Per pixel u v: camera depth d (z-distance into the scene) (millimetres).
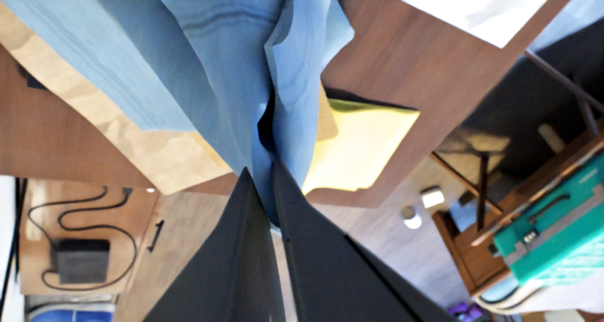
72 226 1022
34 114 336
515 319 4211
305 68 128
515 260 1554
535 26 391
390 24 352
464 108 459
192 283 73
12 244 468
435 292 3639
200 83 147
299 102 118
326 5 185
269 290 95
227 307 66
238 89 109
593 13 1575
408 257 2919
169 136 387
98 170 400
